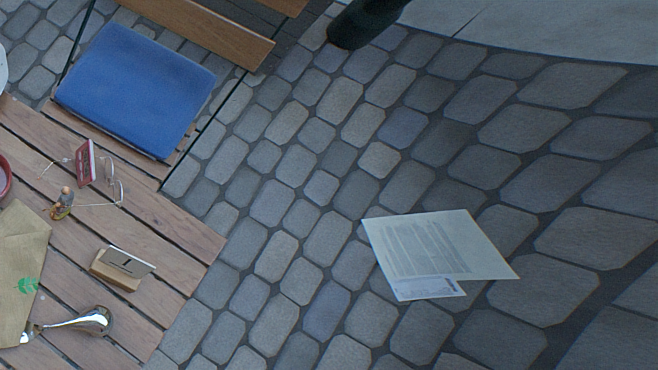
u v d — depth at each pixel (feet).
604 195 5.193
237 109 5.554
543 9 5.846
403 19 5.901
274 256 5.011
